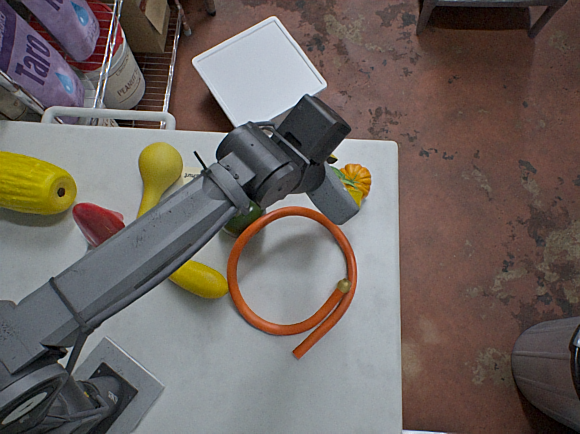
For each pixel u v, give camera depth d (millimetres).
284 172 394
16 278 758
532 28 1875
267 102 1602
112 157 825
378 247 773
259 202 406
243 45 1675
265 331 720
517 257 1628
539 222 1668
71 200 757
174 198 380
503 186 1711
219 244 775
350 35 1922
